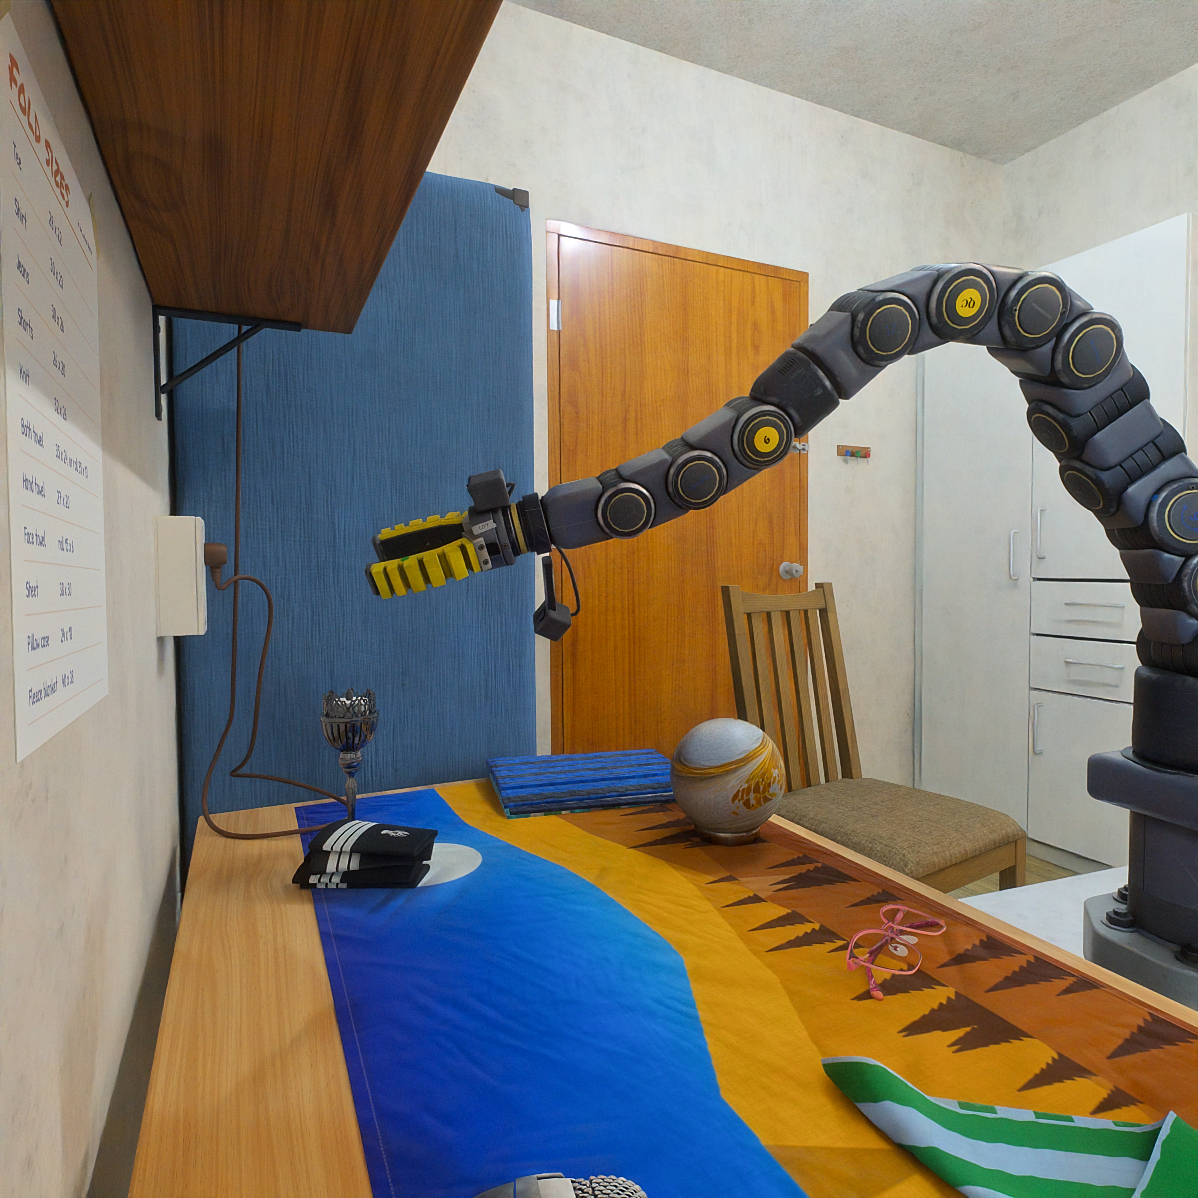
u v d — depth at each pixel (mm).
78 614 396
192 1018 479
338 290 738
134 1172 358
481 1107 397
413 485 1026
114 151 488
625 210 2412
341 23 375
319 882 658
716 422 546
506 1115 392
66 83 402
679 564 2539
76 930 377
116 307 548
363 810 881
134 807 573
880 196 2878
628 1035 457
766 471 2684
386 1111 395
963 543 2766
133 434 618
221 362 921
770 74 2564
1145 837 603
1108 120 2781
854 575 2879
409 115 452
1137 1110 392
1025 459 2539
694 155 2516
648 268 2454
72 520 388
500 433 1078
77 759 388
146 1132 383
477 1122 387
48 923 326
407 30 380
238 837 792
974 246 3109
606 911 621
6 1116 266
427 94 432
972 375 2716
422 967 536
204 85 422
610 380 2407
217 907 635
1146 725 602
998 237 3170
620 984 513
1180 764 577
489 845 768
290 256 656
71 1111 358
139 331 671
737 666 1770
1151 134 2652
